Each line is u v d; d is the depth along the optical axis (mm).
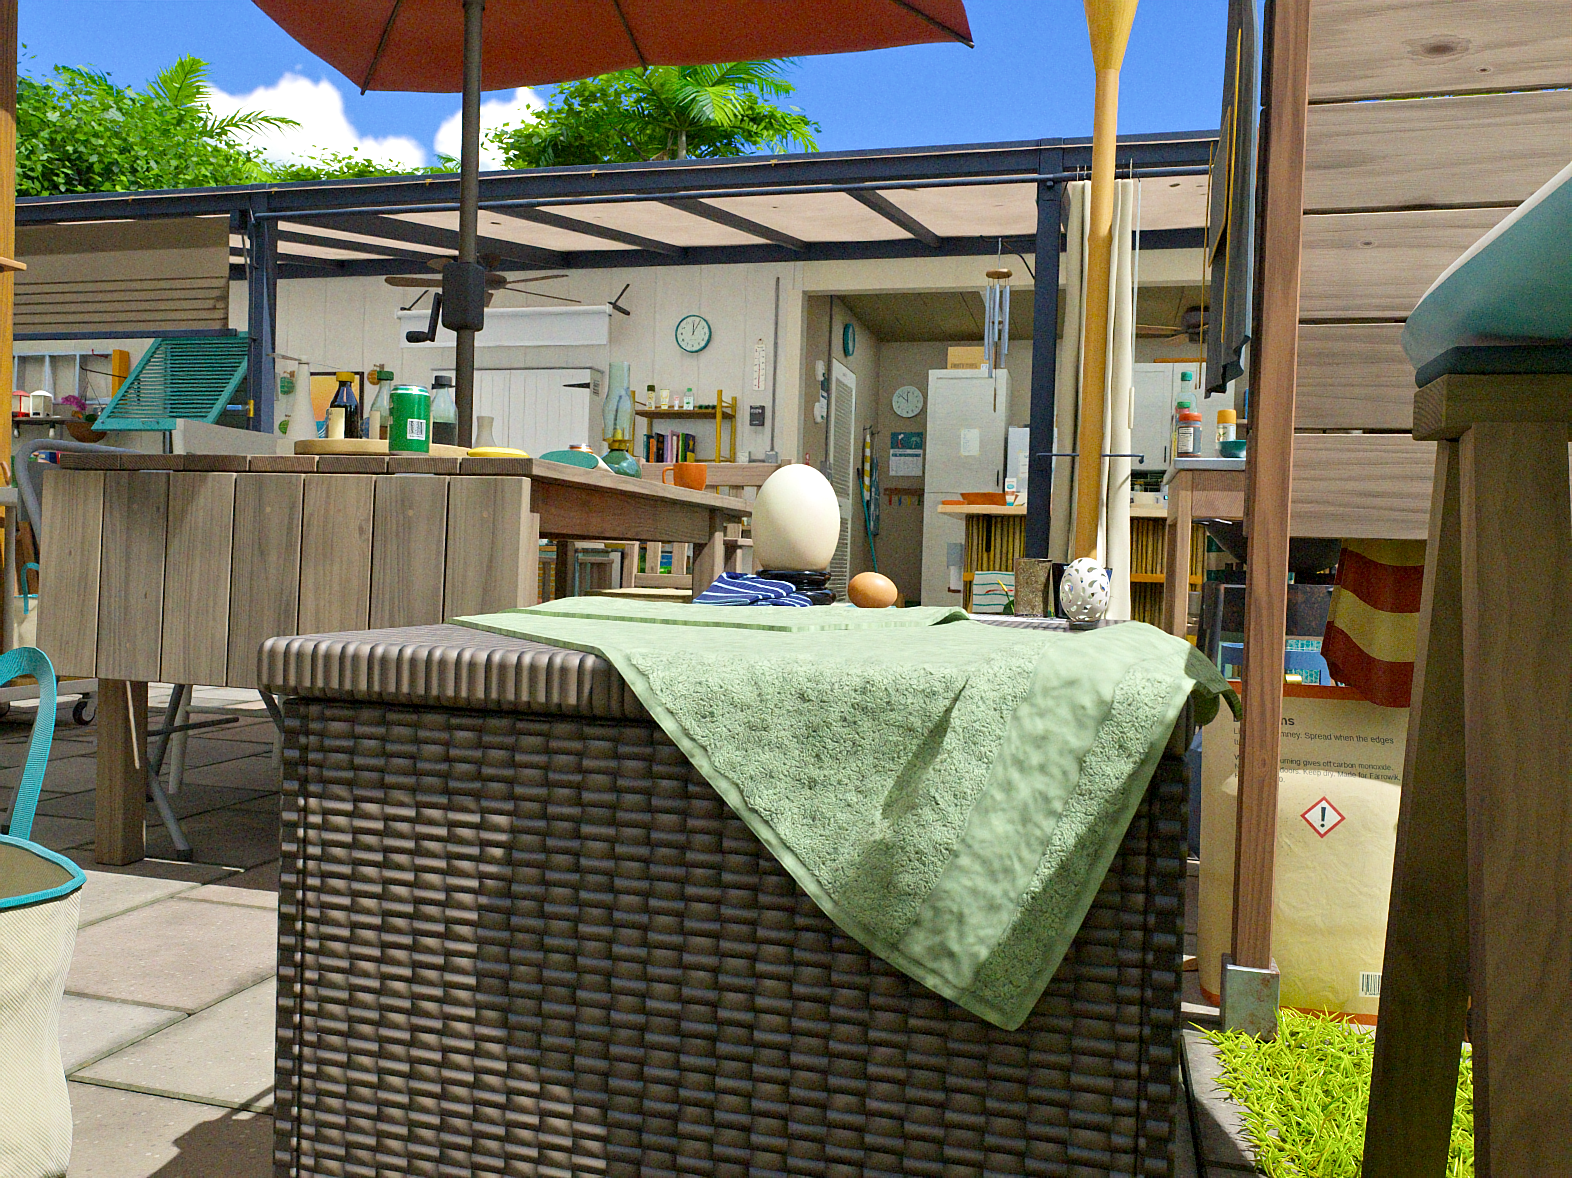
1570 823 800
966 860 560
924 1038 601
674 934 633
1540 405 859
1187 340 8665
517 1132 659
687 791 630
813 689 594
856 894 573
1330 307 1538
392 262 8171
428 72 3539
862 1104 609
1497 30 1485
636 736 637
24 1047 890
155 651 2031
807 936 615
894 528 10063
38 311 5361
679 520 2721
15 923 871
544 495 2065
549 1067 653
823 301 8042
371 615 1927
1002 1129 591
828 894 582
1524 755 815
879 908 568
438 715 667
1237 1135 1267
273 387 5114
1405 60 1512
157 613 2031
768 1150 622
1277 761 1521
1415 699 998
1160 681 561
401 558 1916
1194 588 6401
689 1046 632
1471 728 845
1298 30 1501
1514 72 1481
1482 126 1491
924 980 569
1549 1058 775
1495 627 836
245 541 1990
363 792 680
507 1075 660
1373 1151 1083
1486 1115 782
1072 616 1085
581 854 646
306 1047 692
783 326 7524
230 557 1998
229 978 1632
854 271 7404
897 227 6636
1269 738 1523
